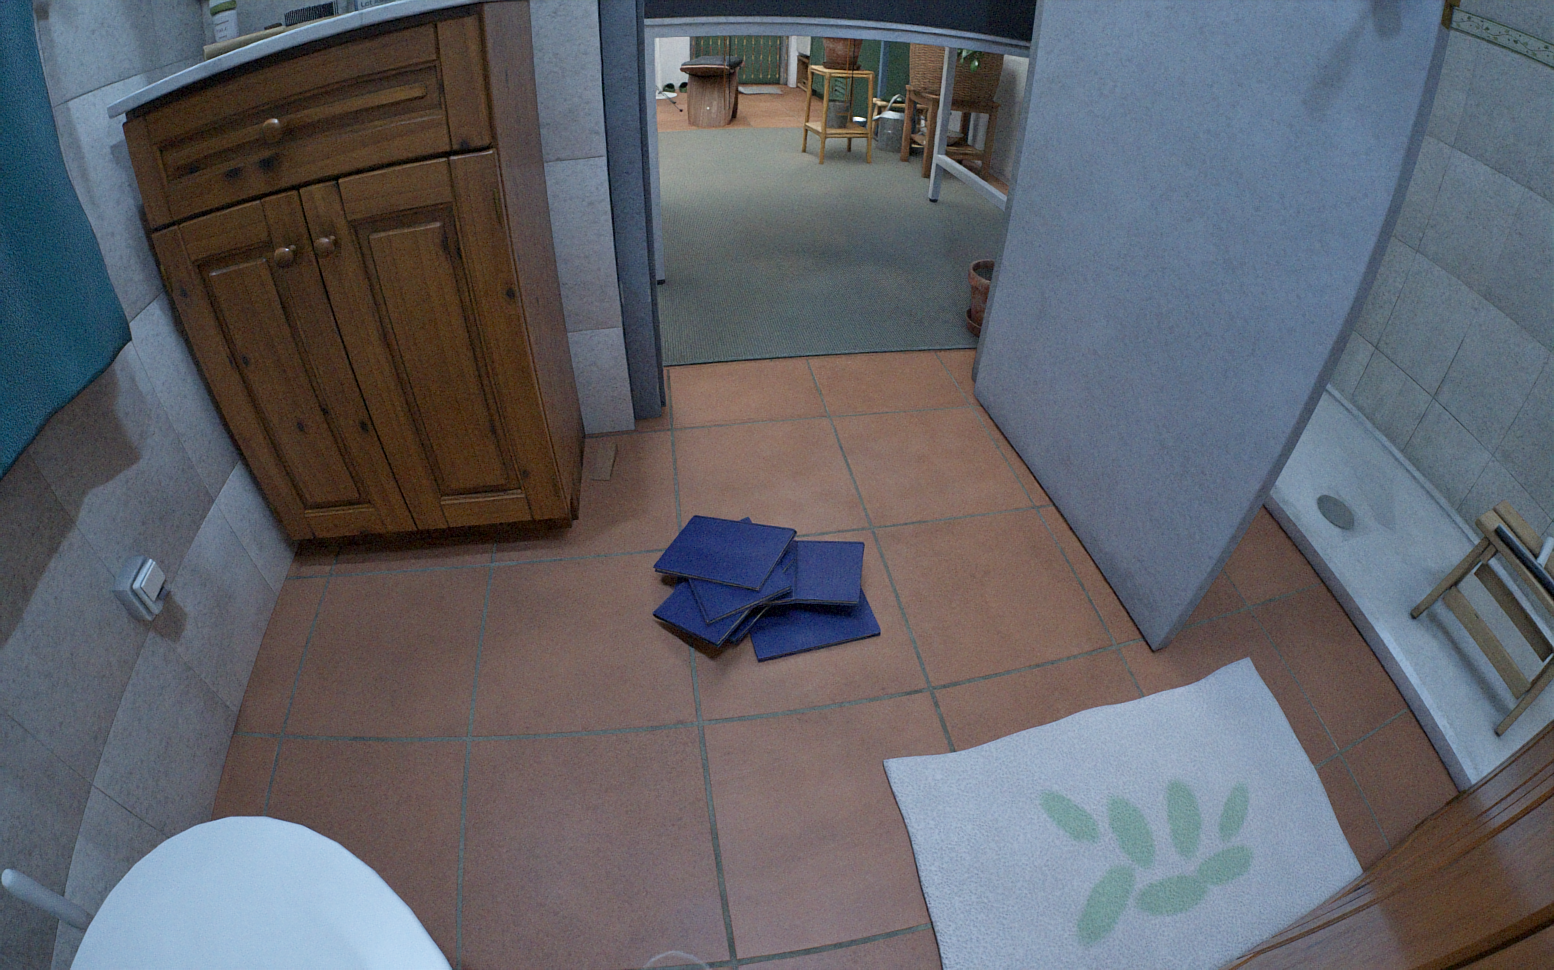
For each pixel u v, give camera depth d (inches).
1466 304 41.31
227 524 32.06
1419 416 49.60
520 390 34.15
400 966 9.84
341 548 41.16
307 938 9.64
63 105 14.84
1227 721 32.42
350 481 35.70
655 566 39.65
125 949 7.56
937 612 39.65
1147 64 28.81
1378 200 17.87
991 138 109.82
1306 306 23.03
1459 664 32.32
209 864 10.24
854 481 48.77
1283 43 19.84
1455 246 41.20
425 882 24.97
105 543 20.74
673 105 170.97
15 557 14.49
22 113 10.78
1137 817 28.42
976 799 29.92
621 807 29.48
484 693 33.77
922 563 42.73
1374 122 16.85
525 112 31.49
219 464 31.66
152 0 18.78
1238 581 41.38
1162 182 30.52
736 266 77.52
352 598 37.89
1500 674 27.73
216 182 22.26
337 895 10.73
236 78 19.53
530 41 31.54
